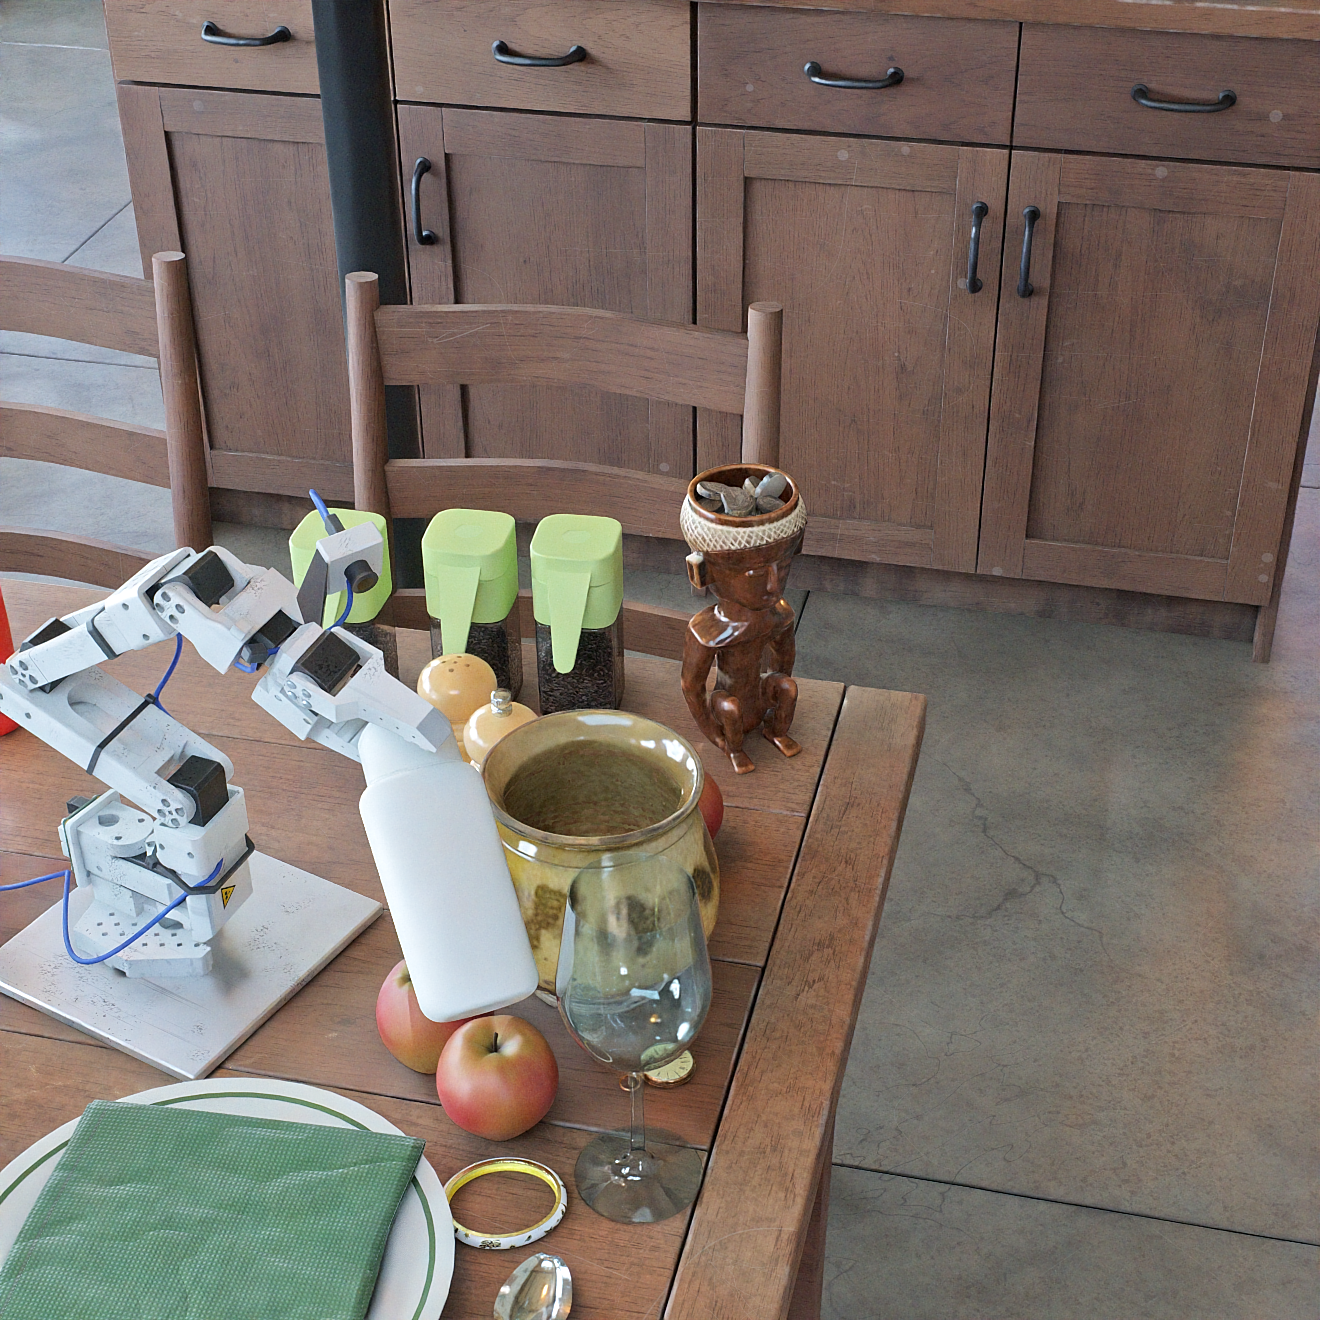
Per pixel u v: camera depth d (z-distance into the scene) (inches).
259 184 114.02
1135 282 105.68
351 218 93.91
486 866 46.15
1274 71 98.29
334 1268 44.52
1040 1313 81.19
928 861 103.06
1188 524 112.19
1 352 149.41
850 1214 85.26
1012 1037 93.25
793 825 58.14
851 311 110.07
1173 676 115.45
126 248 163.73
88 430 77.08
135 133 113.72
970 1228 84.60
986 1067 91.79
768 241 109.03
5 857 57.44
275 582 47.80
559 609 59.44
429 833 45.89
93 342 75.60
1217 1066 91.65
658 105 106.10
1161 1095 90.30
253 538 128.39
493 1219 47.03
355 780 60.01
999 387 110.10
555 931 49.43
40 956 53.60
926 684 115.13
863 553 117.39
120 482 134.16
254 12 108.40
